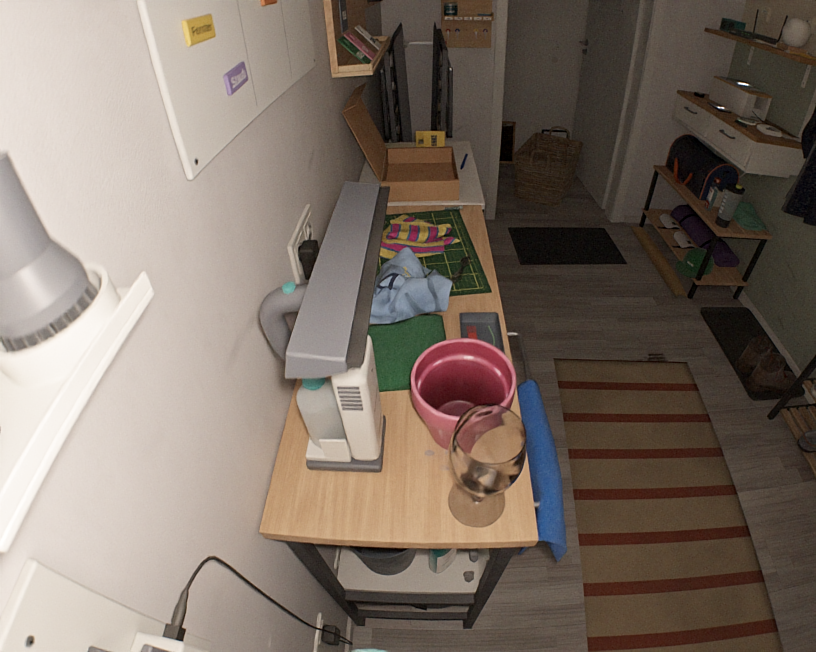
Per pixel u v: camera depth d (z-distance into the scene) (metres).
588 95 2.910
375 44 1.187
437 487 0.582
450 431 0.539
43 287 0.159
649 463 1.474
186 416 0.393
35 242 0.155
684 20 1.875
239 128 0.471
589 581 1.186
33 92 0.198
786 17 1.424
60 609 0.197
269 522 0.548
